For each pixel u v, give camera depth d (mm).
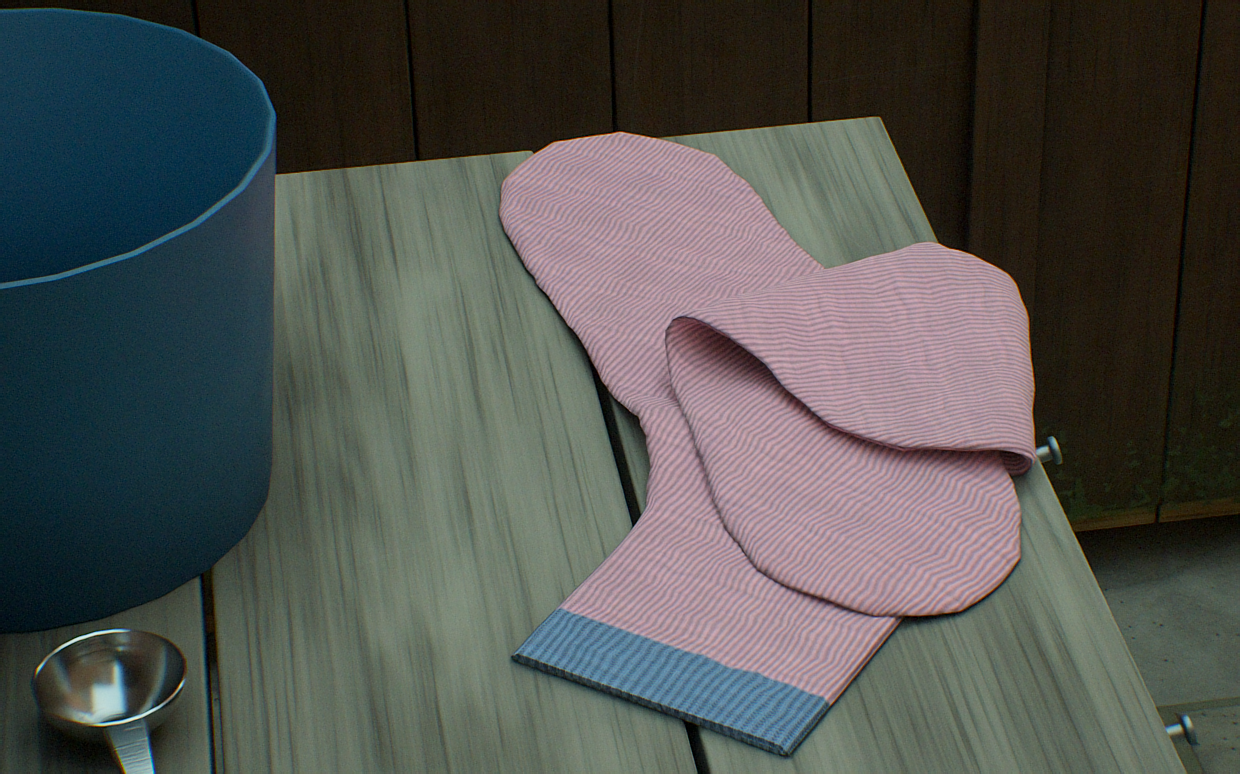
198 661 717
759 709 693
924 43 1848
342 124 1813
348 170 908
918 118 1876
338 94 1802
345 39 1783
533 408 802
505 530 757
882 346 796
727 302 801
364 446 789
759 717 691
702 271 850
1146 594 2114
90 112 786
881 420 773
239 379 728
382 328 835
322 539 756
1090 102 1889
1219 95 1902
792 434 775
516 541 753
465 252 868
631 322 825
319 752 689
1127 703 698
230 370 722
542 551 750
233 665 715
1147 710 696
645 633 717
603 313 832
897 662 711
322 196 895
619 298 840
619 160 904
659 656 710
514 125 1833
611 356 813
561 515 762
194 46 761
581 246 864
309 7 1768
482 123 1828
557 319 838
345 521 762
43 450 695
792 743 685
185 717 701
